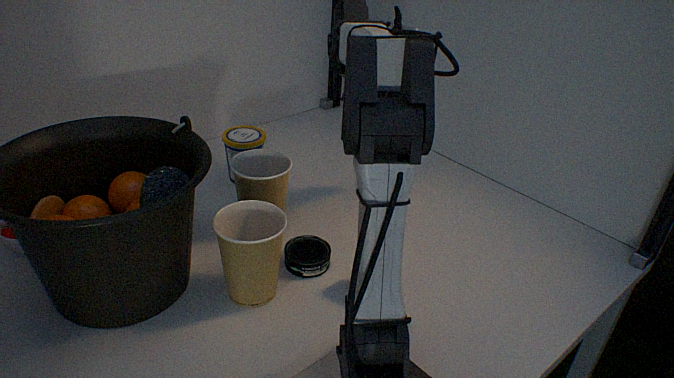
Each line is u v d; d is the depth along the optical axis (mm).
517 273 967
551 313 883
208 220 1056
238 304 857
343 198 1152
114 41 1087
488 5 1119
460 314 870
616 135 1008
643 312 1873
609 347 1935
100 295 749
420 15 1260
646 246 1006
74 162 877
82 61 1062
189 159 844
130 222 687
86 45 1054
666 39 894
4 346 765
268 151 1011
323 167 1265
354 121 536
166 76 1199
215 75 1285
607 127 1016
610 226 1076
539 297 915
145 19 1110
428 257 993
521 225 1101
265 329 819
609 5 943
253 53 1332
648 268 1021
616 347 1937
